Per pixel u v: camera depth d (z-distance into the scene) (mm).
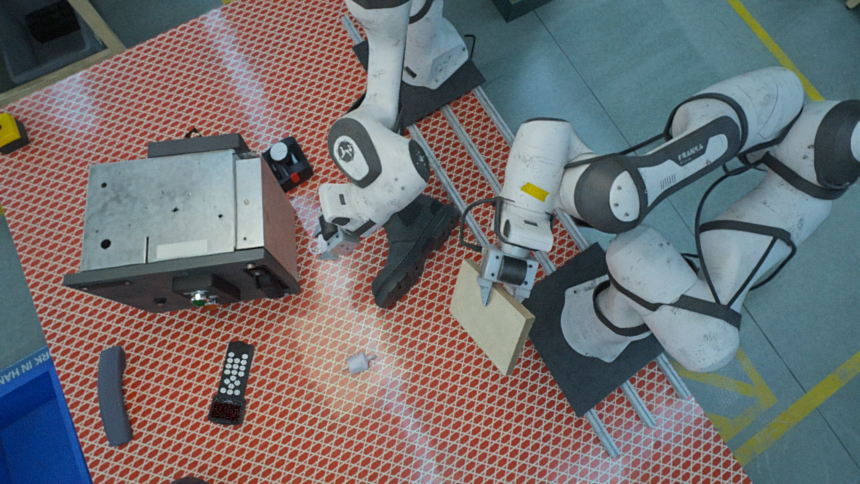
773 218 687
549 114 2179
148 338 1040
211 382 1018
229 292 904
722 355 676
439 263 1119
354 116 700
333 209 728
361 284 1096
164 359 1028
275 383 1022
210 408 982
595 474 993
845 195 2113
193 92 1232
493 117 1224
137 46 1268
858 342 1912
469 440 1003
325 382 1027
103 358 993
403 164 696
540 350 1041
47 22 2156
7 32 2012
